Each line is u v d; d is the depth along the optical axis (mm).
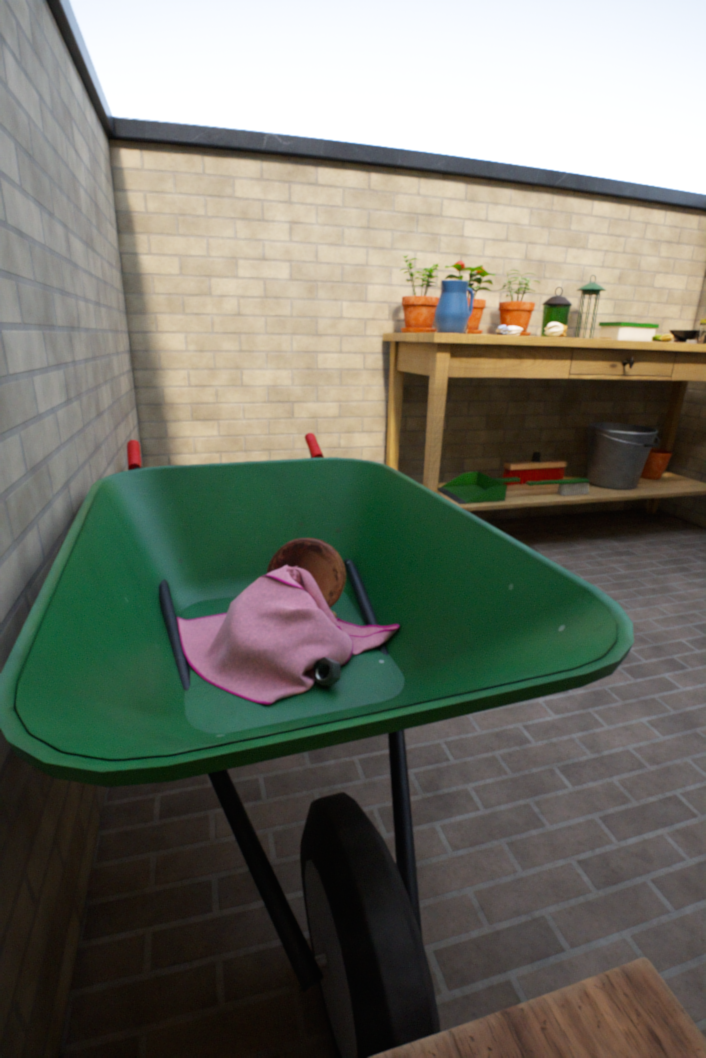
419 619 854
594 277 2251
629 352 1879
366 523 1120
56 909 657
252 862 619
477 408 2321
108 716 524
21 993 525
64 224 996
